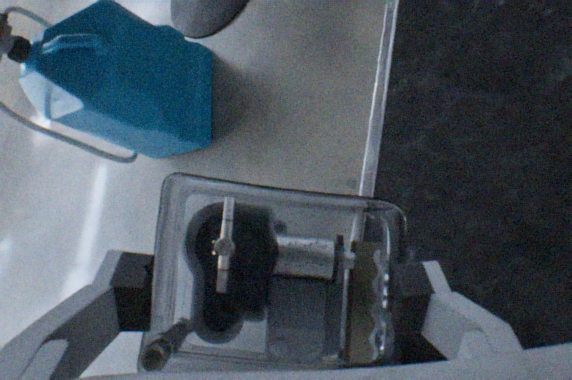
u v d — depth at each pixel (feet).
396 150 1.602
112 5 5.213
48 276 6.183
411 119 1.629
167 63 5.614
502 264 1.266
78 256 6.069
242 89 6.001
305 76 5.647
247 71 6.095
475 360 0.294
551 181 1.318
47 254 6.411
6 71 9.899
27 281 6.354
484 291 1.249
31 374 0.276
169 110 5.359
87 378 0.257
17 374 0.277
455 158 1.496
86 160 6.907
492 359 0.295
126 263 0.386
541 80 1.478
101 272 0.367
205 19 6.779
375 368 0.286
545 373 0.281
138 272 0.378
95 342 0.340
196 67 6.150
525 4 1.621
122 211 6.046
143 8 7.842
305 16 6.055
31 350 0.289
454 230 1.385
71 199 6.693
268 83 5.852
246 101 5.885
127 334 5.068
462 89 1.594
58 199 6.858
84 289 0.344
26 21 10.411
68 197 6.751
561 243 1.216
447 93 1.612
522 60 1.539
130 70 5.009
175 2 7.320
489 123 1.497
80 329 0.324
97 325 0.340
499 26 1.632
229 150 5.667
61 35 4.738
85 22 5.061
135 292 0.360
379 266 0.452
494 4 1.677
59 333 0.307
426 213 1.452
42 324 0.307
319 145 5.148
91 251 5.990
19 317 6.080
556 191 1.297
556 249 1.214
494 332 0.344
